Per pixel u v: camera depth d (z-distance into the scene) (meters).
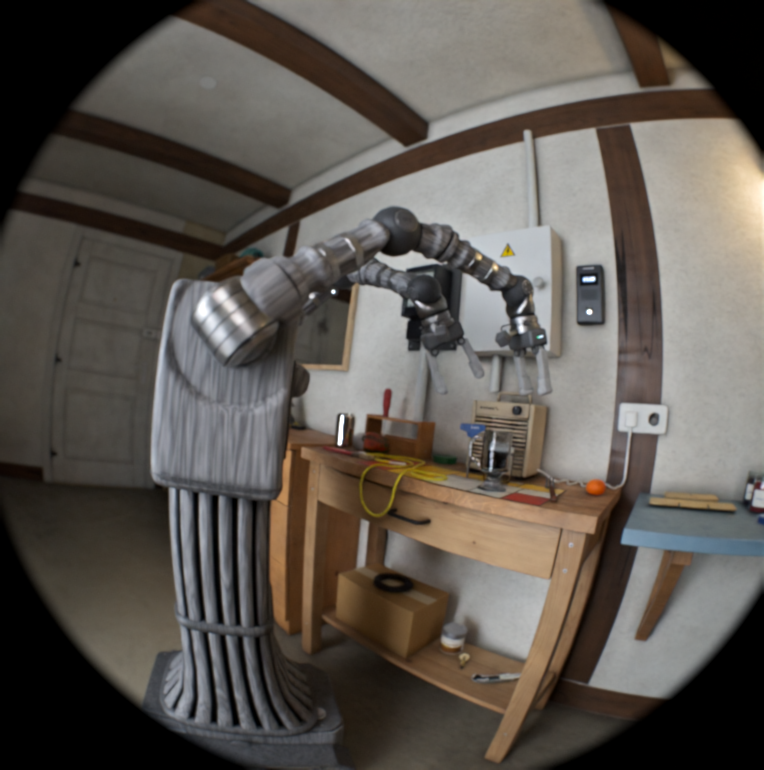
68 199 1.903
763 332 0.661
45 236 1.803
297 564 1.290
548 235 1.049
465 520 0.826
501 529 0.764
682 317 0.847
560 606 0.636
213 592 0.559
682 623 0.669
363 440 1.261
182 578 0.554
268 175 2.188
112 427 2.419
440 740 0.707
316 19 0.928
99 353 2.325
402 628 0.984
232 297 0.451
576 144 1.098
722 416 0.737
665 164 0.872
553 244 1.061
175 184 2.201
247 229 2.803
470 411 1.286
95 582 1.090
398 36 1.030
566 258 1.113
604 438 0.973
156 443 0.514
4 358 1.615
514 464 1.103
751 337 0.690
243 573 0.583
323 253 0.540
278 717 0.561
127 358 2.527
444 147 1.516
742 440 0.682
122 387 2.493
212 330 0.449
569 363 1.077
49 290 1.913
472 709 0.863
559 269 1.100
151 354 2.694
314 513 1.179
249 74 1.223
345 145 1.855
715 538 0.431
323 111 1.548
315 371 1.880
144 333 2.607
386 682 1.016
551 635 0.629
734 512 0.556
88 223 2.103
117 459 2.443
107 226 2.249
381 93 1.341
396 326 1.561
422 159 1.596
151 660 0.790
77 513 1.668
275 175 2.191
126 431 2.519
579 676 0.826
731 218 0.725
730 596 0.589
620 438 0.939
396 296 1.584
